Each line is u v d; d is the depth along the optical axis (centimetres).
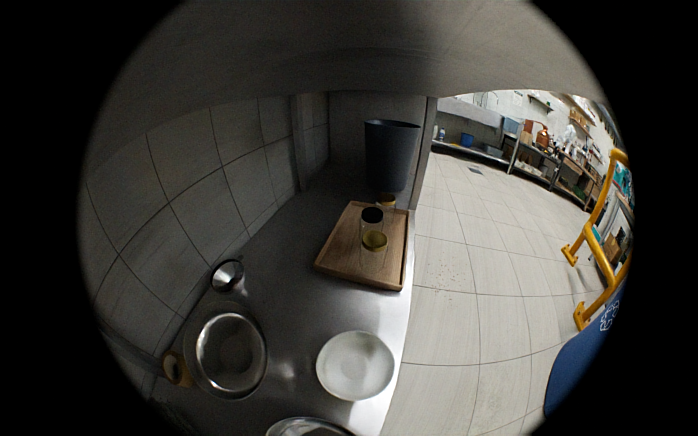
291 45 7.5
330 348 29.1
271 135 58.4
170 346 19.1
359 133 99.1
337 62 13.9
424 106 78.0
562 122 122.5
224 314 30.6
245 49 6.0
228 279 39.5
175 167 25.4
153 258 21.0
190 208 32.6
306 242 57.1
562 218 111.1
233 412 12.5
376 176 80.9
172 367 13.1
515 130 154.4
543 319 39.0
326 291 42.9
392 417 26.1
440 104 184.8
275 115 56.6
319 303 40.0
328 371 25.5
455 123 240.8
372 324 35.9
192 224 33.8
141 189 16.7
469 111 175.0
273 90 32.7
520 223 102.1
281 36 5.7
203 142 31.8
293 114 61.5
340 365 27.5
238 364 23.4
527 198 141.7
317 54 10.6
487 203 124.1
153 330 15.3
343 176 99.5
